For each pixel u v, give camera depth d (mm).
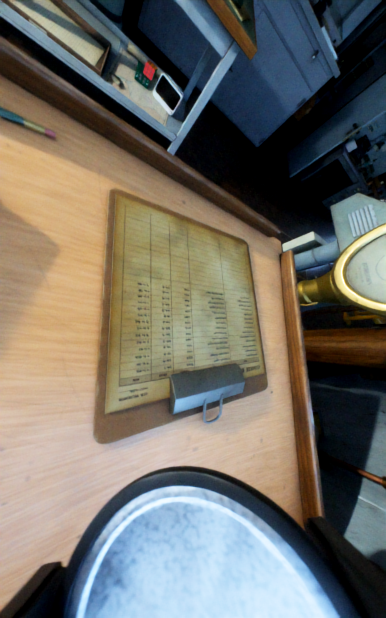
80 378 151
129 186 219
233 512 56
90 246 178
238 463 221
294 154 3237
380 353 1386
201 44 1705
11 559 111
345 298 521
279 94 2015
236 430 230
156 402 178
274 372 300
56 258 160
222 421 221
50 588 55
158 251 217
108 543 60
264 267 356
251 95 2032
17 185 155
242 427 236
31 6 832
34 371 136
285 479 260
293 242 1165
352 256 535
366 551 267
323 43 1658
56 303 153
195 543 55
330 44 1672
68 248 167
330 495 383
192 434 195
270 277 360
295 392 308
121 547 59
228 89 1992
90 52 966
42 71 164
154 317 195
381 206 753
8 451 120
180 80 1942
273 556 50
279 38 1652
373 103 2404
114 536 60
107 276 178
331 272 587
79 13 995
